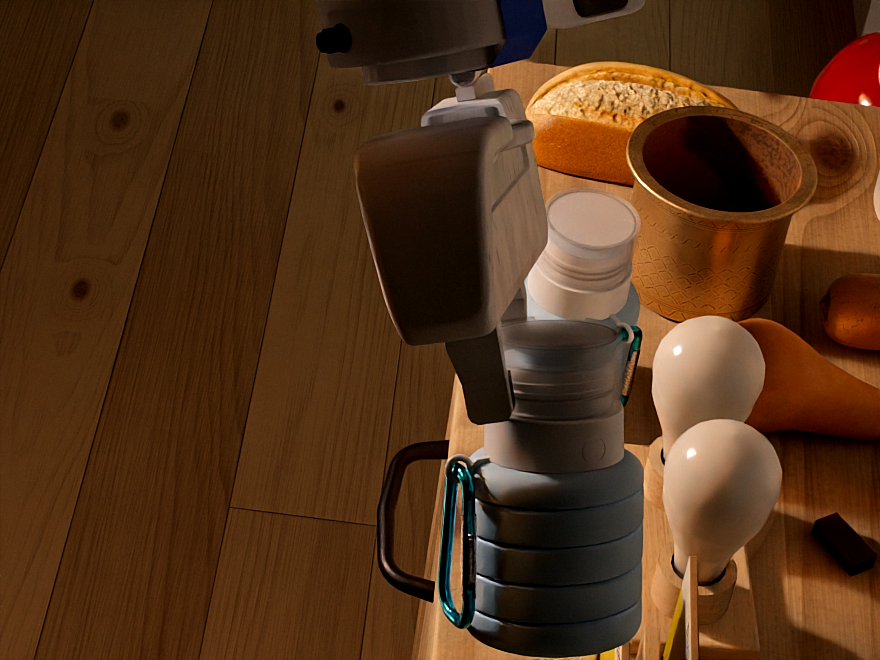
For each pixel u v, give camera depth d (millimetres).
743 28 3270
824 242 1472
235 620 2336
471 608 922
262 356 2642
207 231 2803
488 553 918
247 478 2491
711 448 1127
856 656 1206
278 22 3162
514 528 908
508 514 908
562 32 3215
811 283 1439
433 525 1827
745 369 1186
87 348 2622
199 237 2793
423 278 825
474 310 824
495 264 852
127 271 2731
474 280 822
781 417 1293
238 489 2477
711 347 1184
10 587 2339
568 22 899
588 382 907
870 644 1213
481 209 820
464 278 823
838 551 1252
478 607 929
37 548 2383
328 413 2581
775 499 1140
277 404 2584
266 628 2332
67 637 2297
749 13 3302
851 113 1586
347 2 873
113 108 2973
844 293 1369
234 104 3007
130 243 2771
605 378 913
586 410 910
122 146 2914
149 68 3049
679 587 1181
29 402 2546
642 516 931
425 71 878
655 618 1196
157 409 2558
